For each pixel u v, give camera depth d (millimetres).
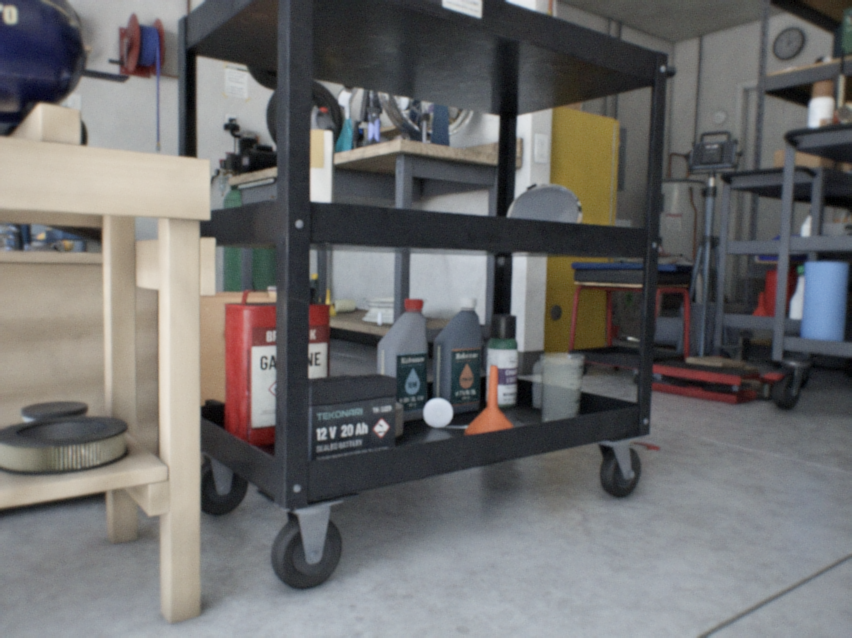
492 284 2802
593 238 1190
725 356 2877
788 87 3520
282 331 862
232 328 1160
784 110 6222
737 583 988
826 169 2582
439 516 1224
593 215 3085
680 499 1344
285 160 842
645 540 1137
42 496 744
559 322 3004
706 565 1046
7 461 787
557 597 933
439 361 1421
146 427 1287
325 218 878
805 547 1123
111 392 1053
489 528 1173
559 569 1020
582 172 3020
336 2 913
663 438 1828
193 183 798
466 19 989
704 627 864
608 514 1253
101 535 1106
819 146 2138
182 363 825
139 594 915
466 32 1018
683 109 6966
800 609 915
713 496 1367
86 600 896
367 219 915
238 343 1141
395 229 943
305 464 882
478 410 1471
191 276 823
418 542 1107
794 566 1049
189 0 4147
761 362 3415
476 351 1443
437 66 1196
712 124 6722
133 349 1068
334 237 887
